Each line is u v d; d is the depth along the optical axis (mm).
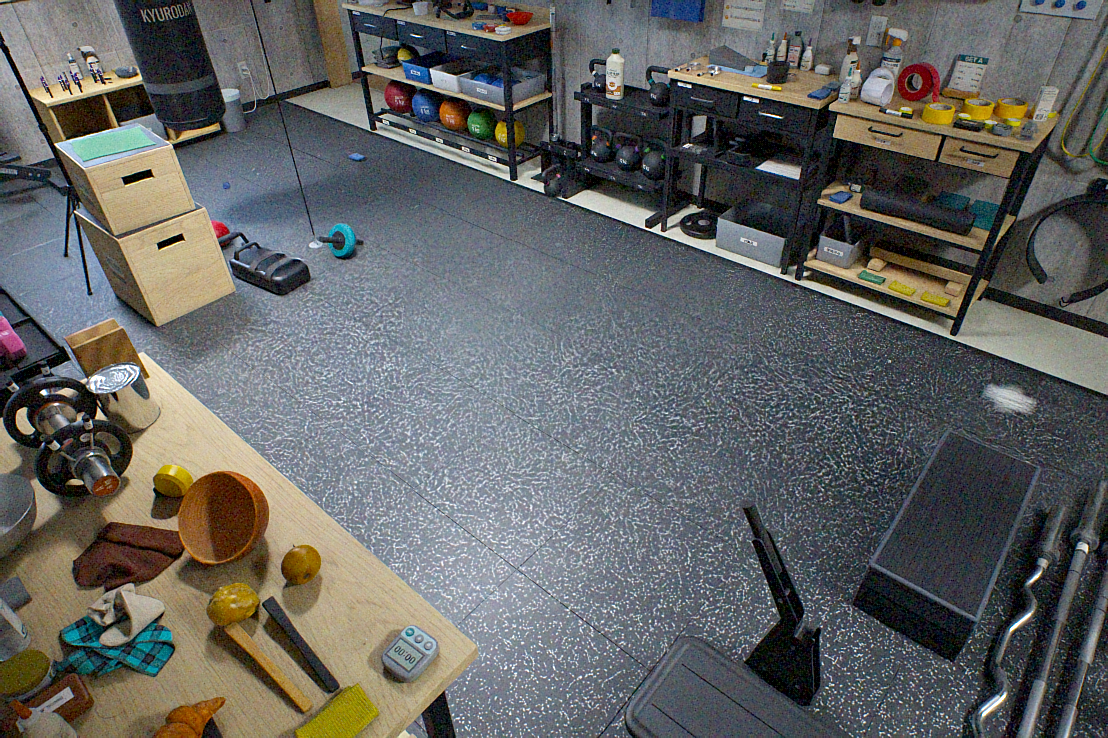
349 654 1089
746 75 3221
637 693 1664
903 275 3217
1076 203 2732
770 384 2802
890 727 1752
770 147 3523
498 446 2563
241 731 1001
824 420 2631
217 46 5250
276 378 2906
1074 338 2992
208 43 5195
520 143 4465
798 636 1684
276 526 1290
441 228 3927
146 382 1632
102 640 1091
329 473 2477
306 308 3317
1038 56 2688
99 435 1494
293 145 4983
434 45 4290
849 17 3061
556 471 2459
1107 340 2976
